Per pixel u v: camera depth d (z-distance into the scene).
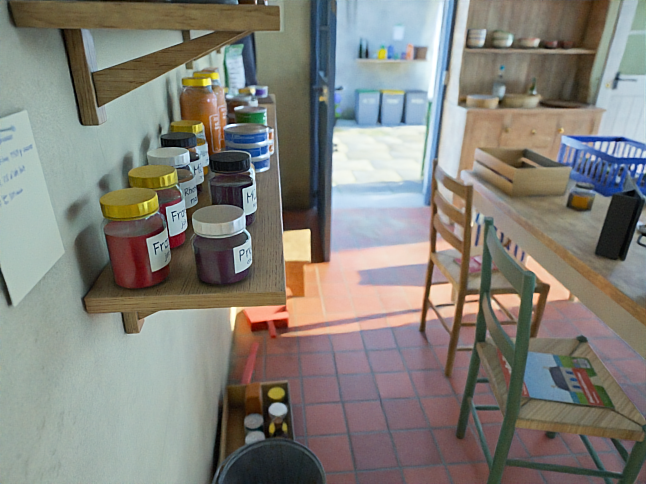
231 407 1.813
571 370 1.384
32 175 0.427
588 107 3.265
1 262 0.374
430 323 2.365
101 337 0.592
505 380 1.340
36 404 0.430
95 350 0.572
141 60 0.528
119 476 0.642
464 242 1.723
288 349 2.160
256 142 0.969
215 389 1.607
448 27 3.326
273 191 0.886
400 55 7.069
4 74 0.395
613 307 1.302
